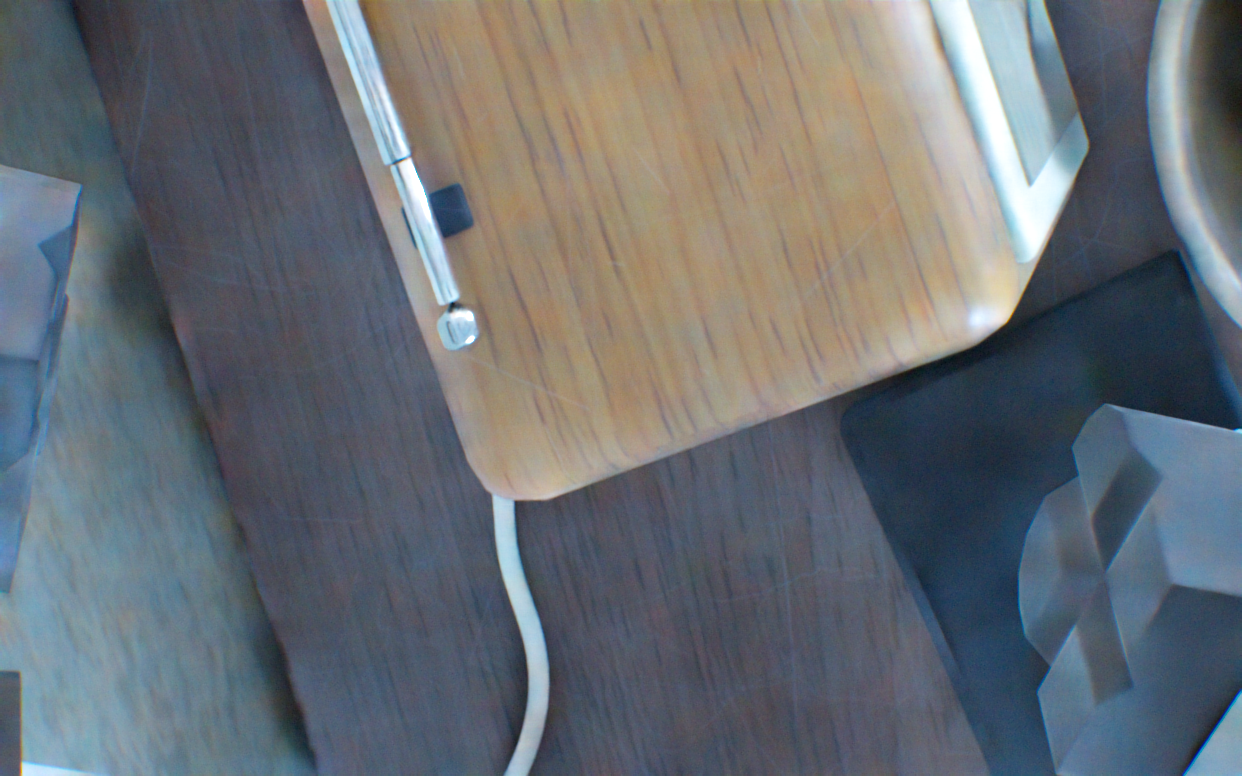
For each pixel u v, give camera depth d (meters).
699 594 0.572
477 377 0.388
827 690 0.566
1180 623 0.129
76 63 0.634
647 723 0.583
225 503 0.653
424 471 0.588
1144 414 0.139
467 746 0.601
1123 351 0.519
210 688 0.619
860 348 0.368
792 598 0.564
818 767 0.571
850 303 0.366
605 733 0.588
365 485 0.594
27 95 0.605
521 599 0.581
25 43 0.611
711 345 0.374
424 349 0.581
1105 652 0.136
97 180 0.629
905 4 0.357
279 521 0.604
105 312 0.616
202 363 0.602
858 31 0.356
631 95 0.370
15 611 0.542
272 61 0.578
